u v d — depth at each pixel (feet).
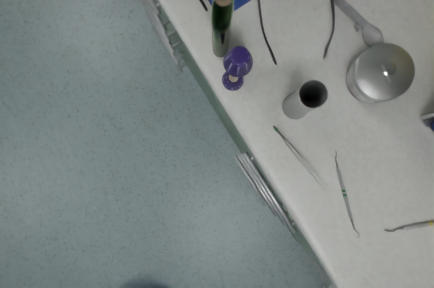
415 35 2.328
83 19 5.263
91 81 5.230
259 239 5.142
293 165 2.298
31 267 5.133
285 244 5.139
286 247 5.137
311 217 2.286
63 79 5.231
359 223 2.284
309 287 5.117
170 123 5.206
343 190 2.270
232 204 5.161
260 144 2.304
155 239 5.143
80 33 5.256
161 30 3.270
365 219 2.285
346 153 2.301
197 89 5.224
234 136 4.244
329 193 2.292
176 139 5.197
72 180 5.177
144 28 5.258
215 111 4.791
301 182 2.294
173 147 5.193
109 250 5.139
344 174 2.296
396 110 2.311
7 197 5.169
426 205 2.289
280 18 2.334
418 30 2.329
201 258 5.133
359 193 2.291
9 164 5.186
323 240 2.281
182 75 5.232
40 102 5.219
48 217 5.158
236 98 2.315
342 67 2.322
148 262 5.132
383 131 2.306
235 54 1.774
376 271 2.274
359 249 2.279
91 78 5.232
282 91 2.317
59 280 5.125
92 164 5.185
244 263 5.129
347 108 2.312
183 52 3.972
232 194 5.166
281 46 2.328
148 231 5.148
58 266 5.132
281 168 2.298
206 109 5.213
